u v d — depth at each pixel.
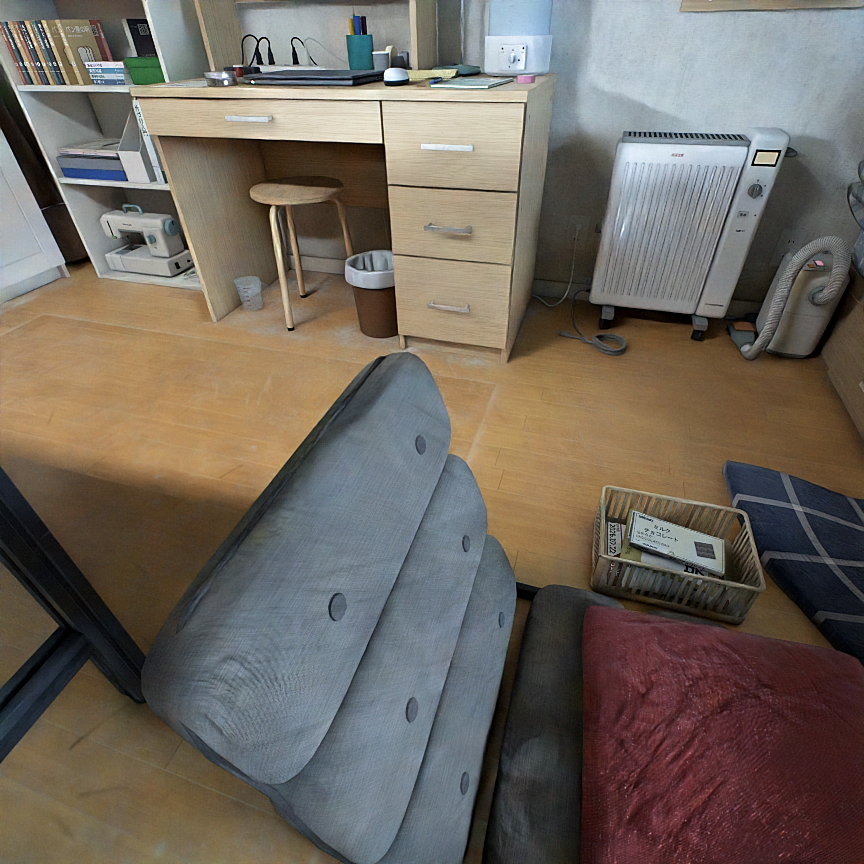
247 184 1.864
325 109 1.264
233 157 1.771
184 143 1.559
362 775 0.437
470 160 1.235
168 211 2.221
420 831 0.517
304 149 1.850
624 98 1.524
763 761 0.593
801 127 1.442
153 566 0.997
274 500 0.433
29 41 1.678
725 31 1.370
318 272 2.197
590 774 0.596
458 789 0.584
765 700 0.641
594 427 1.317
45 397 1.471
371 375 0.586
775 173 1.350
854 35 1.302
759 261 1.677
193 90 1.324
